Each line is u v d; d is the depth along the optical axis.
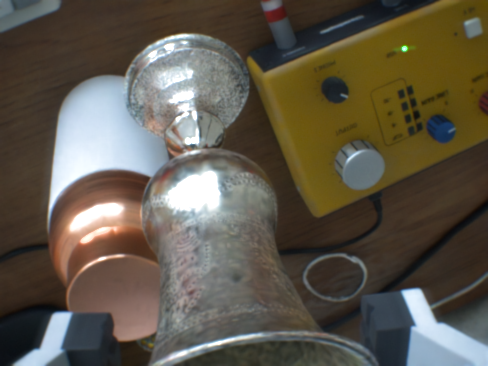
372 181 0.438
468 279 0.609
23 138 0.438
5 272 0.486
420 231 0.562
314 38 0.420
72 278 0.259
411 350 0.137
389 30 0.407
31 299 0.503
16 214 0.465
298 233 0.531
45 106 0.431
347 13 0.439
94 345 0.136
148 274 0.265
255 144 0.483
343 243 0.538
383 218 0.545
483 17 0.417
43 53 0.413
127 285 0.265
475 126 0.459
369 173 0.435
